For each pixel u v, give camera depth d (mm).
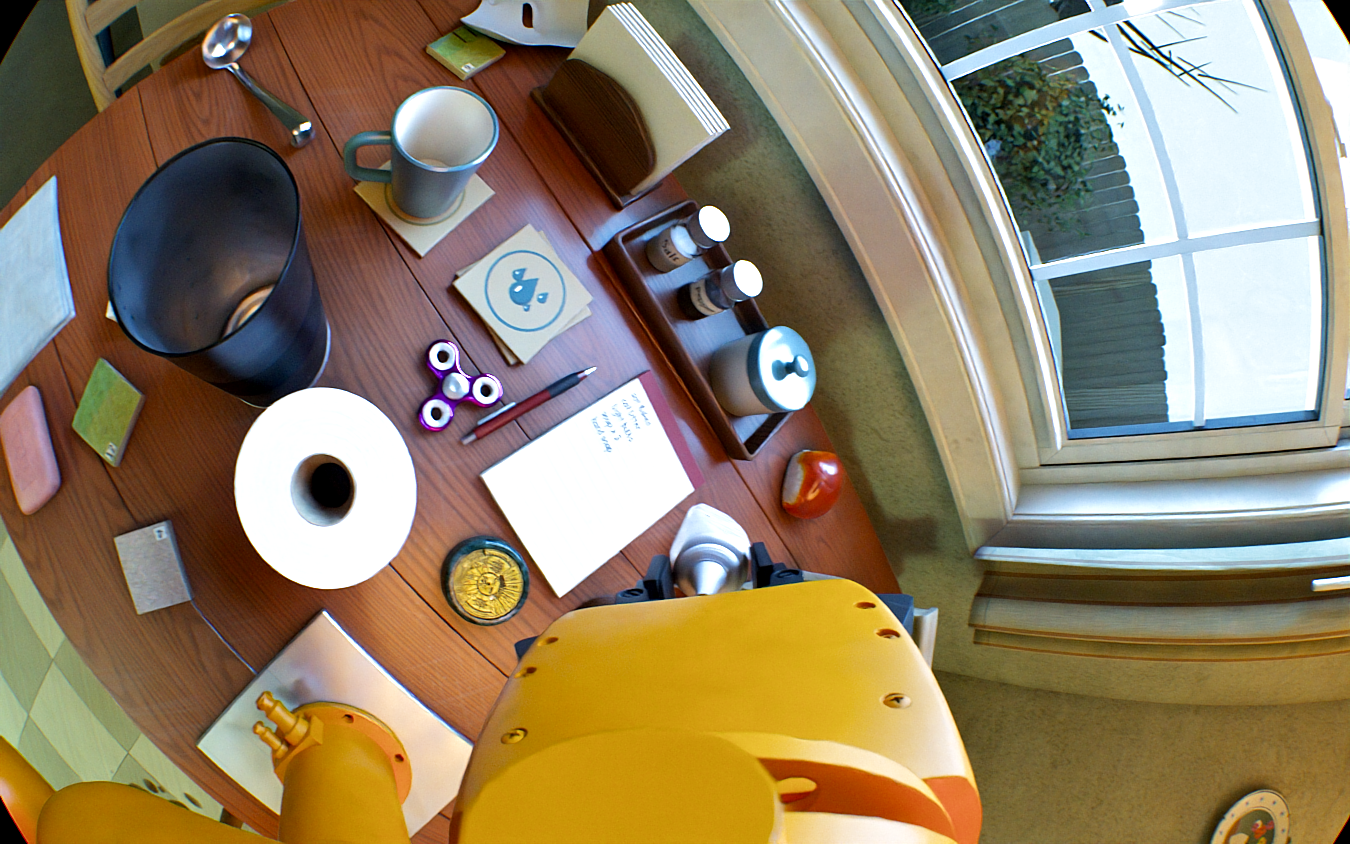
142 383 198
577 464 418
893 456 693
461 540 360
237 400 255
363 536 231
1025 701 774
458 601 339
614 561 442
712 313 476
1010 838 536
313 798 167
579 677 91
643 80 350
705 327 513
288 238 206
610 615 132
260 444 197
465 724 340
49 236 104
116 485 178
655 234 482
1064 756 602
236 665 229
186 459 224
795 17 361
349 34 283
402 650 319
